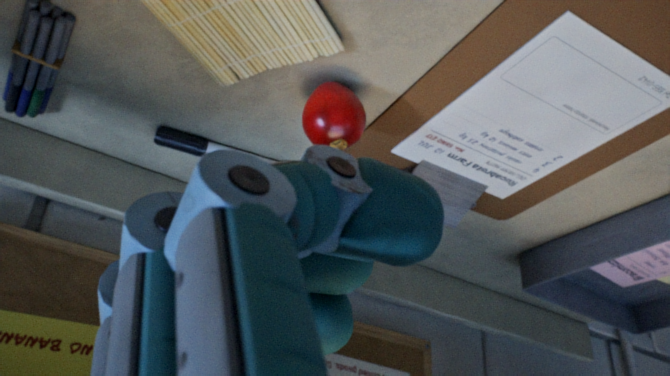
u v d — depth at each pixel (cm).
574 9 40.5
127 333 8.8
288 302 7.0
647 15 40.5
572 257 67.0
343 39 44.6
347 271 14.7
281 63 46.2
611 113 49.3
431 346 76.8
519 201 62.8
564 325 91.1
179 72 48.9
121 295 9.6
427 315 78.6
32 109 51.7
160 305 9.1
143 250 10.1
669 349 109.4
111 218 59.8
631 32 41.9
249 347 6.3
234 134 56.0
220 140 57.0
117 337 8.9
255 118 53.7
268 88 50.0
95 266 55.2
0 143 54.7
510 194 61.3
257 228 7.9
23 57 46.1
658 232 59.5
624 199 61.8
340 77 48.3
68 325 51.7
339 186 10.3
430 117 51.5
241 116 53.5
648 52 43.4
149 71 49.0
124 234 10.4
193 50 45.2
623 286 79.1
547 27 41.8
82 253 55.1
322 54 44.6
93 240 57.8
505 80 46.6
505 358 83.8
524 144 53.7
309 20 41.7
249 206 8.3
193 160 60.3
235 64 46.3
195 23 43.0
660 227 59.6
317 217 9.8
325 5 41.9
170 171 62.4
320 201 9.8
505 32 42.6
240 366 6.1
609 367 97.2
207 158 8.9
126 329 8.9
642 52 43.5
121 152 59.8
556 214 65.3
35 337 49.9
